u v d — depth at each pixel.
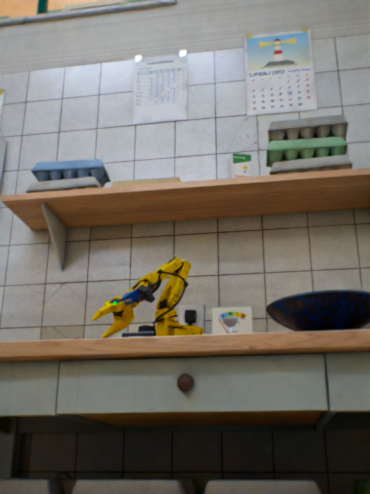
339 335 1.134
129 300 1.370
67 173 1.915
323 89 2.078
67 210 1.909
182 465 1.711
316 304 1.174
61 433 1.802
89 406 1.206
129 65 2.258
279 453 1.679
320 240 1.883
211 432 1.730
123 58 2.282
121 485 1.239
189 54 2.229
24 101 2.281
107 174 1.949
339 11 2.192
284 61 2.142
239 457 1.693
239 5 2.280
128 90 2.217
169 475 1.707
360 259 1.839
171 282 1.511
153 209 1.900
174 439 1.740
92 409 1.203
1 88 2.323
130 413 1.201
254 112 2.087
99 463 1.752
